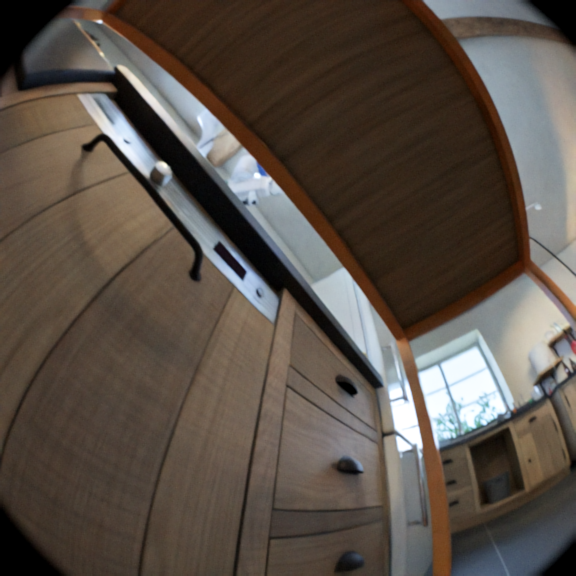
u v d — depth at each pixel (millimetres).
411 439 781
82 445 87
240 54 223
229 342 292
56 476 50
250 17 172
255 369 310
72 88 120
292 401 344
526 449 882
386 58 215
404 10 135
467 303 465
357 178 355
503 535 308
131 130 255
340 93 267
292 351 415
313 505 247
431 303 506
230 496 169
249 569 111
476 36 639
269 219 2211
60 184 130
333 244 406
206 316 277
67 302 125
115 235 194
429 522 546
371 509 354
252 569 113
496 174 300
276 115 297
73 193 148
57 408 83
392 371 969
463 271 444
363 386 661
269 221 2224
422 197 361
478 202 345
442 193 349
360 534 275
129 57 964
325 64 236
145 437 140
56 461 58
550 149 1148
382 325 1276
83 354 125
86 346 130
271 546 153
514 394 1588
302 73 249
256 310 378
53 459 57
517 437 1024
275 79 257
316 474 293
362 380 677
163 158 339
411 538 347
